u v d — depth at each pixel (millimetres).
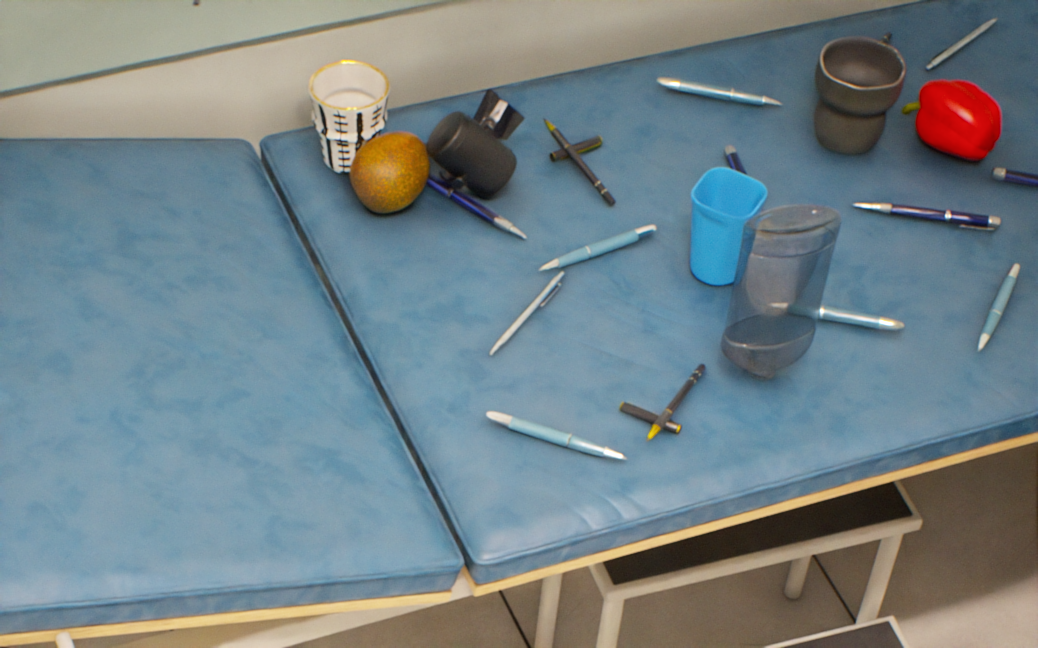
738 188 2115
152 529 1832
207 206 2149
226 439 1934
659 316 2123
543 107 2302
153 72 2187
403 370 2060
